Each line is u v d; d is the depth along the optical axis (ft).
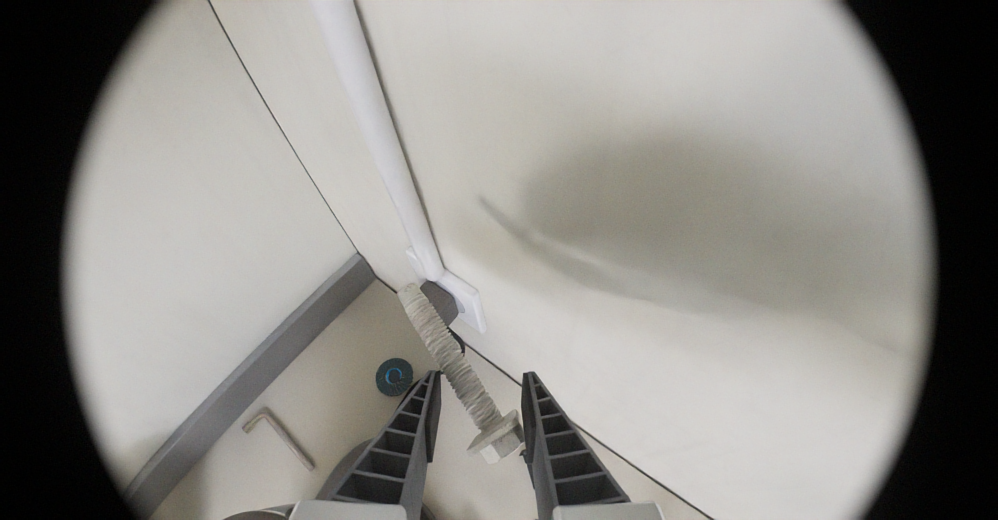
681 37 0.292
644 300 0.597
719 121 0.323
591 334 0.810
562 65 0.386
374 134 0.645
